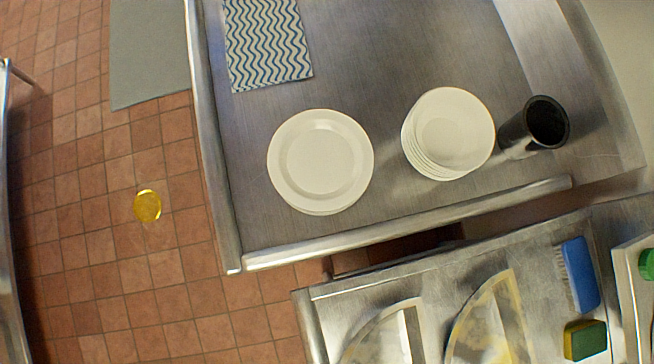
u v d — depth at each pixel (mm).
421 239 1533
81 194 1501
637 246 380
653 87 450
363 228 629
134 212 1498
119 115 1571
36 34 1635
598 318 618
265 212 663
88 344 1388
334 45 725
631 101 506
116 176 1521
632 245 380
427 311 611
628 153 513
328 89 708
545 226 622
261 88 703
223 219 619
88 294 1428
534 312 616
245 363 1416
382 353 595
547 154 706
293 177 616
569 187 659
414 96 713
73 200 1494
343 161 624
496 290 610
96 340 1394
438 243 1534
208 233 1500
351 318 605
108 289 1438
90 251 1461
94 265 1453
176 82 1598
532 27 666
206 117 647
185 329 1429
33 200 1483
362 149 616
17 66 1598
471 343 603
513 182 692
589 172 611
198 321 1437
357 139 618
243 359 1419
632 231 529
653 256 362
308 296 589
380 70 719
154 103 1587
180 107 1588
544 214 857
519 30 712
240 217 660
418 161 598
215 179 629
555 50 619
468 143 617
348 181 616
